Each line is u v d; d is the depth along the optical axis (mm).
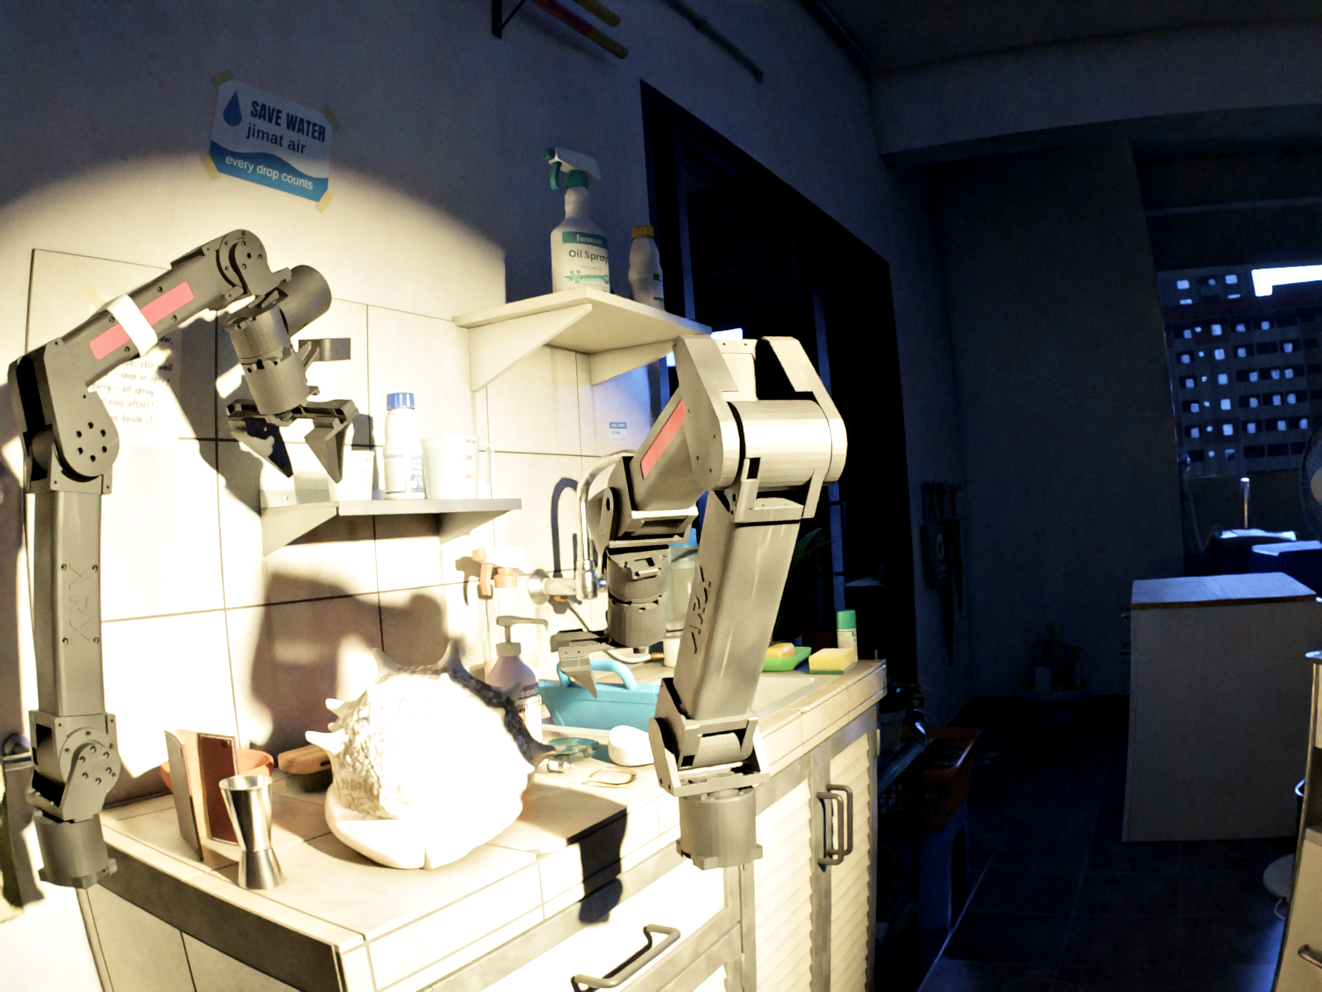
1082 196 4198
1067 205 4242
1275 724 2268
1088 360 4231
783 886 1211
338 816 742
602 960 827
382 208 1256
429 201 1342
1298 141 3935
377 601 1208
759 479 575
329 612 1134
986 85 3439
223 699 980
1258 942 1664
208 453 988
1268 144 4050
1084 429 4253
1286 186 4114
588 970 806
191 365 970
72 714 627
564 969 774
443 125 1372
